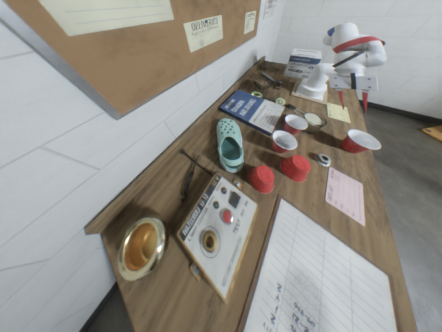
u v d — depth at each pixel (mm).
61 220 305
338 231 345
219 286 266
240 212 356
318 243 328
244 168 490
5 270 254
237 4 553
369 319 249
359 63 456
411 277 582
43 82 208
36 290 316
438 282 568
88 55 226
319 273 293
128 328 536
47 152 242
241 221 341
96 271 463
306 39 1388
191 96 554
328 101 755
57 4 180
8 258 251
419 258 621
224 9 492
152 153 481
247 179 460
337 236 336
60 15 186
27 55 187
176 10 331
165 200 428
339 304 263
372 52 440
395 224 715
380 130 1189
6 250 245
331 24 1202
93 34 221
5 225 232
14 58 180
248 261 316
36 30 174
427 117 1199
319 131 597
